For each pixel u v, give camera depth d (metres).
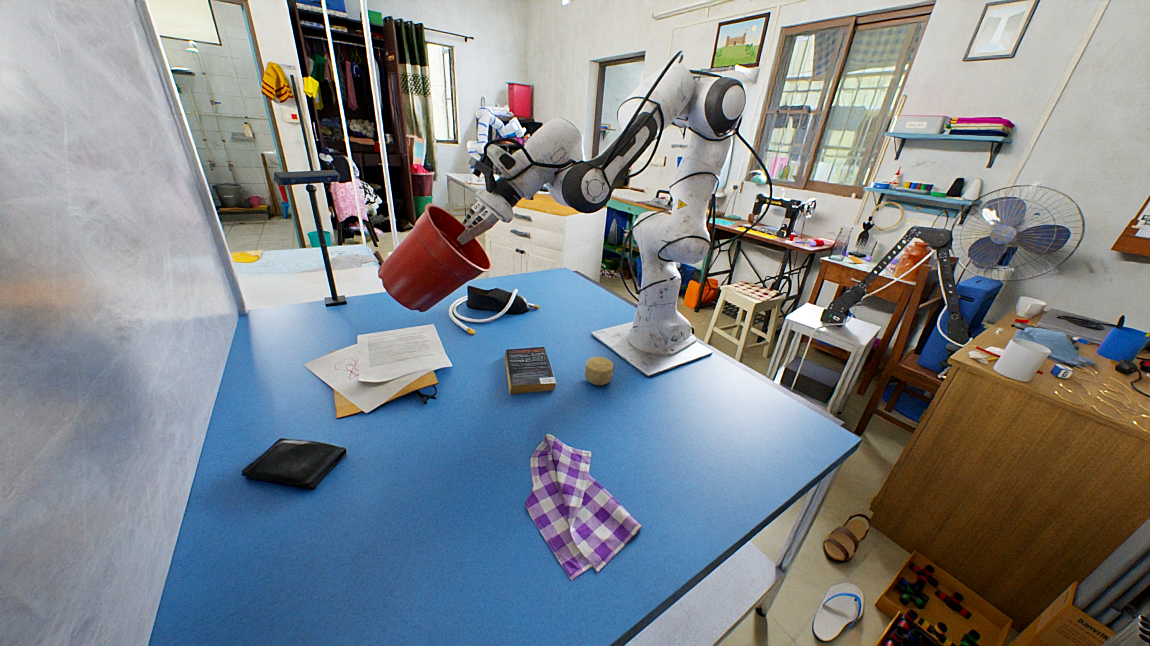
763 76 2.834
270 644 0.449
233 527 0.571
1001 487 1.144
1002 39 1.853
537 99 5.599
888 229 2.376
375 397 0.852
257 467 0.649
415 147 5.011
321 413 0.804
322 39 4.186
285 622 0.470
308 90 3.293
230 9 4.243
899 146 2.257
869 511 1.534
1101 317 1.760
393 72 4.198
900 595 1.239
